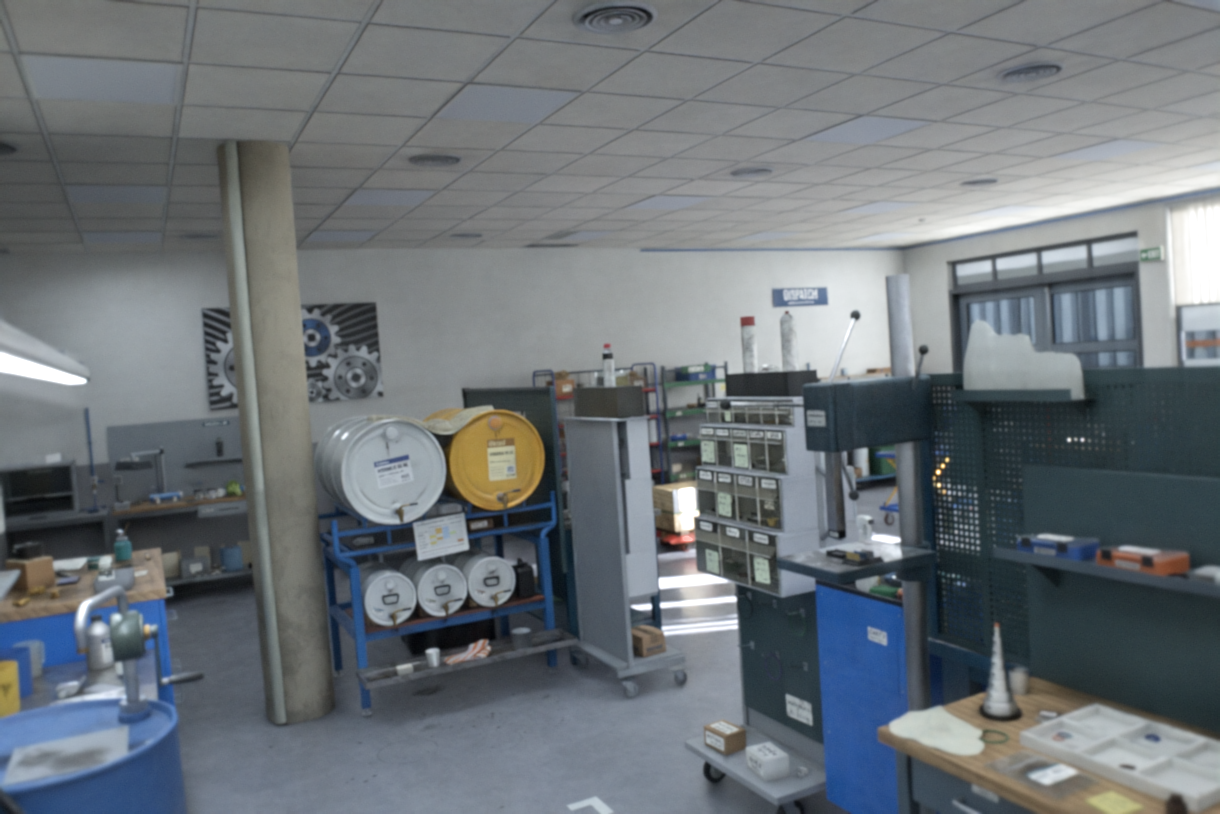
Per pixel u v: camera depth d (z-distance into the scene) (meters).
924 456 2.936
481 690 5.399
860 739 3.315
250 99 4.223
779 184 7.359
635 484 5.135
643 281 10.828
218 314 8.700
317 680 5.123
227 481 8.763
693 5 3.484
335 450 5.222
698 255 11.172
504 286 10.043
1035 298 11.017
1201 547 2.108
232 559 8.318
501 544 6.297
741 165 6.522
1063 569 2.445
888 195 8.260
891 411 2.729
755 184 7.290
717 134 5.572
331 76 4.005
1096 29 4.036
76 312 8.182
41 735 2.245
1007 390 2.504
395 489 5.111
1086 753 2.024
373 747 4.654
